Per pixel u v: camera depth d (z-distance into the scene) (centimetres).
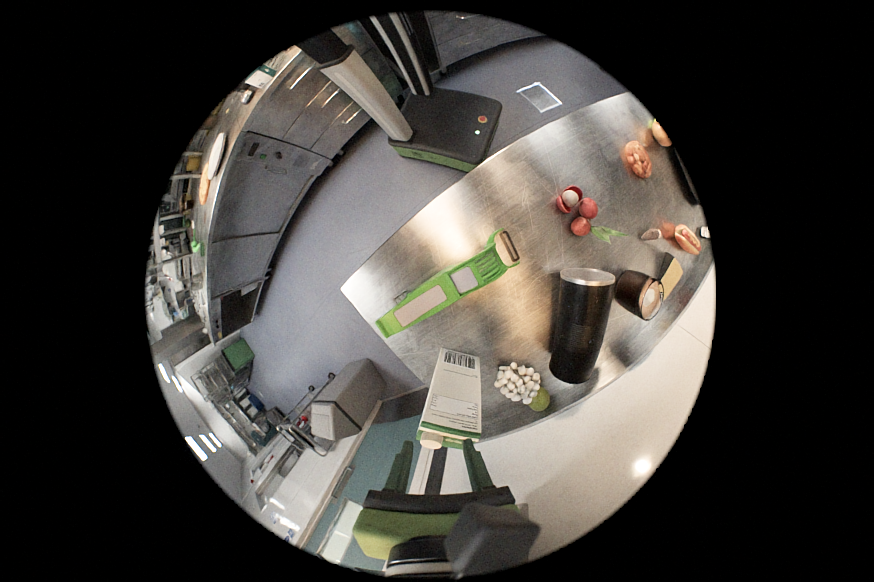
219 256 73.1
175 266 56.5
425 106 66.3
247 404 375.0
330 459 116.0
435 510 6.6
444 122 68.9
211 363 190.1
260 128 36.2
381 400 188.1
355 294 38.5
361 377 146.4
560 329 26.3
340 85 28.2
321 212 127.2
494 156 24.3
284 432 299.9
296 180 91.8
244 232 85.1
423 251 32.5
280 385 263.8
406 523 5.3
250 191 65.2
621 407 20.3
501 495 7.2
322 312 161.1
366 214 121.3
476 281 23.8
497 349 36.1
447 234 30.7
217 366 183.6
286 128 48.2
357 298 38.8
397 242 32.9
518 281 30.8
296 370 217.0
